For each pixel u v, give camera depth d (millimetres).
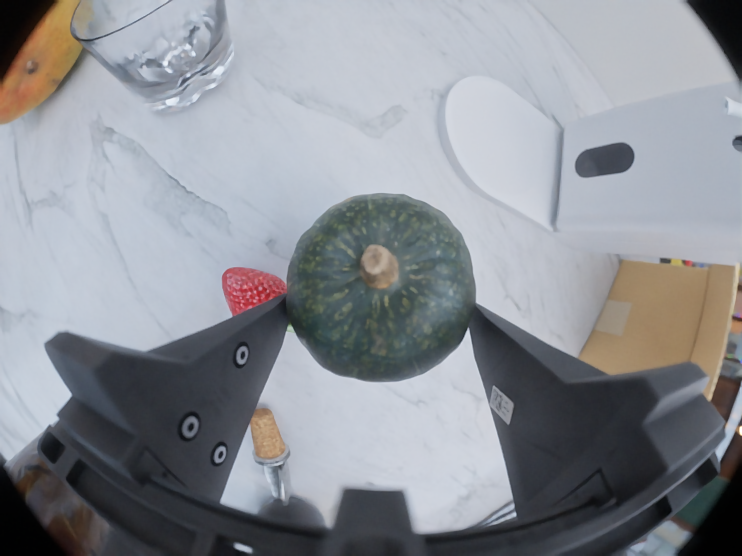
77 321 117
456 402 214
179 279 143
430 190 185
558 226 199
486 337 86
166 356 51
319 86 154
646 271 241
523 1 200
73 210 110
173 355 52
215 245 148
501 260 210
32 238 95
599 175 155
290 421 173
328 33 149
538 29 209
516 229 213
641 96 213
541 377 56
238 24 128
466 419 221
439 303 76
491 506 269
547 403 52
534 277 226
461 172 184
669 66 131
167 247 139
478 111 184
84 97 96
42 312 103
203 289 148
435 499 229
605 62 214
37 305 100
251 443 166
